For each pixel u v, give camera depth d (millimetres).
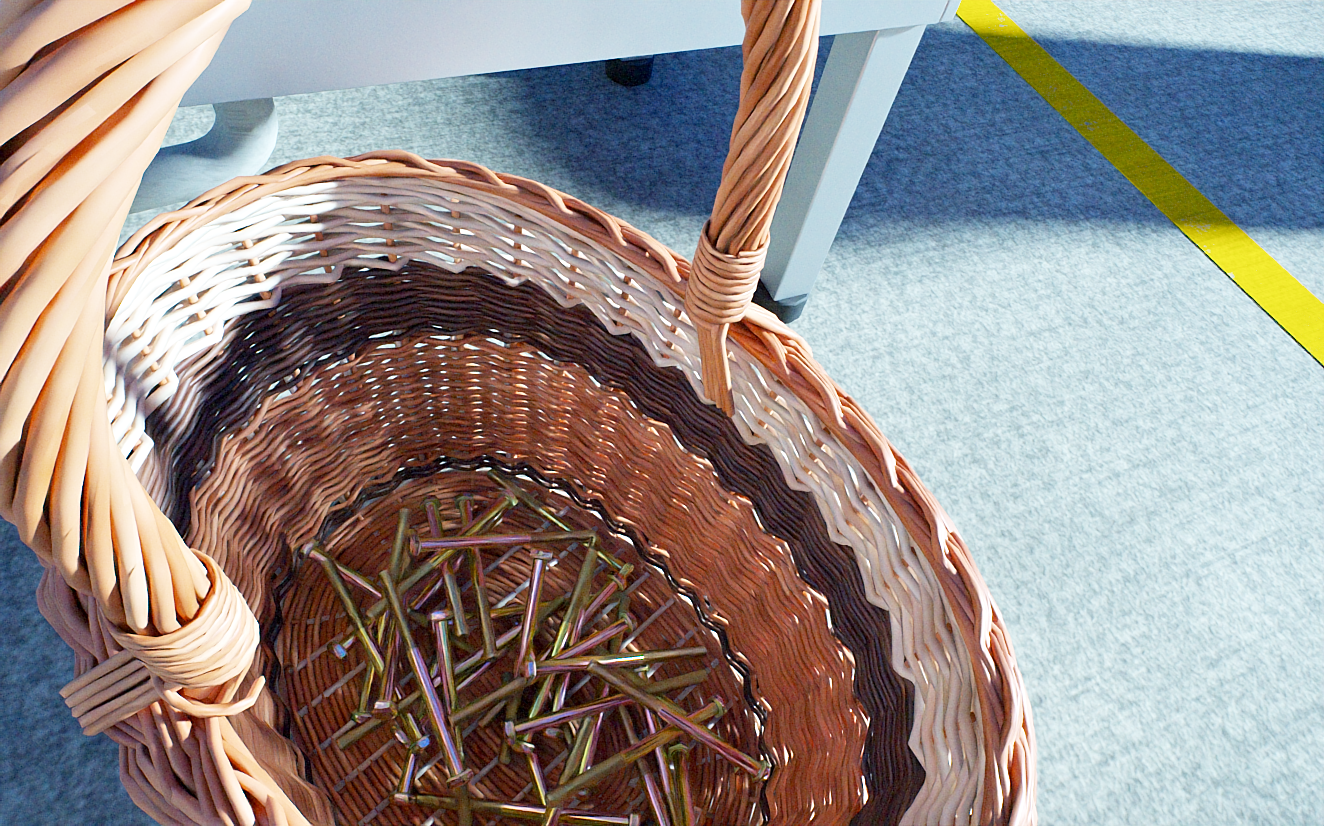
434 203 410
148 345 364
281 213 390
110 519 162
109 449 150
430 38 396
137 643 195
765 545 460
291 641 534
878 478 326
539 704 492
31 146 108
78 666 258
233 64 369
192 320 387
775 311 744
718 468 461
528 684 485
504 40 413
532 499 589
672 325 408
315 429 494
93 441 147
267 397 457
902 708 353
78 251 119
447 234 427
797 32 225
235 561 460
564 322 464
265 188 370
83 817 462
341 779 477
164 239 342
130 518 164
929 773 316
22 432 139
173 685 230
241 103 588
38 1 105
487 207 410
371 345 489
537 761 488
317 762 481
